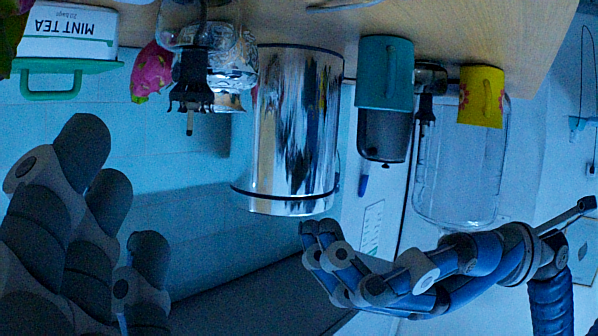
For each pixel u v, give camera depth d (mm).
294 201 518
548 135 1555
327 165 547
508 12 203
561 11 159
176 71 248
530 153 1248
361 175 1258
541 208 1610
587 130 1350
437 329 2122
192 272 672
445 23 279
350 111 1118
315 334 582
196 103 255
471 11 228
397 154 771
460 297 242
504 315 1759
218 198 708
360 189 1243
